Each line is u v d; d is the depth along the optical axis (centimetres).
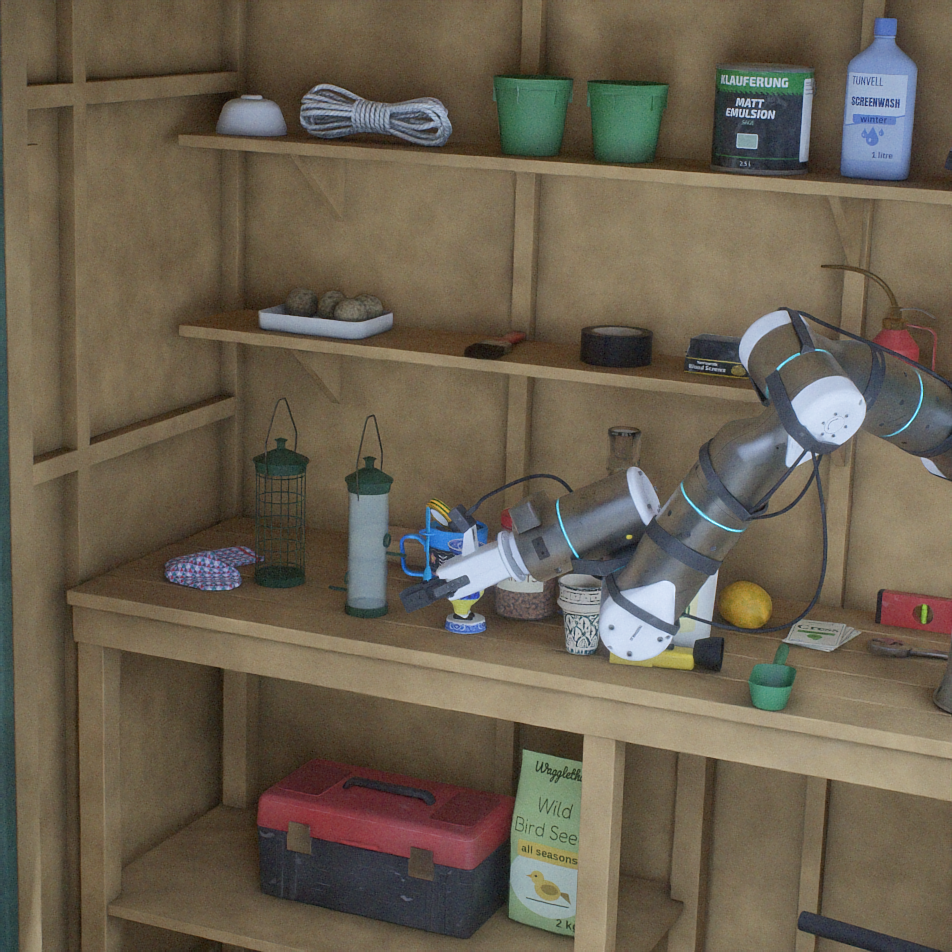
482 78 359.6
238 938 347.8
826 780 357.2
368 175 371.7
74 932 363.9
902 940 280.4
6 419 178.7
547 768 351.6
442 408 375.2
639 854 377.5
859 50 333.4
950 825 353.3
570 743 378.5
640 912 360.9
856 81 318.1
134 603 339.2
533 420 368.6
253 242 383.6
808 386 267.5
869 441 345.6
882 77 316.1
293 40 372.2
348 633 327.3
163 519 376.1
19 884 189.1
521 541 293.5
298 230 379.4
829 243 341.6
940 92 329.8
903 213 335.9
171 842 382.4
